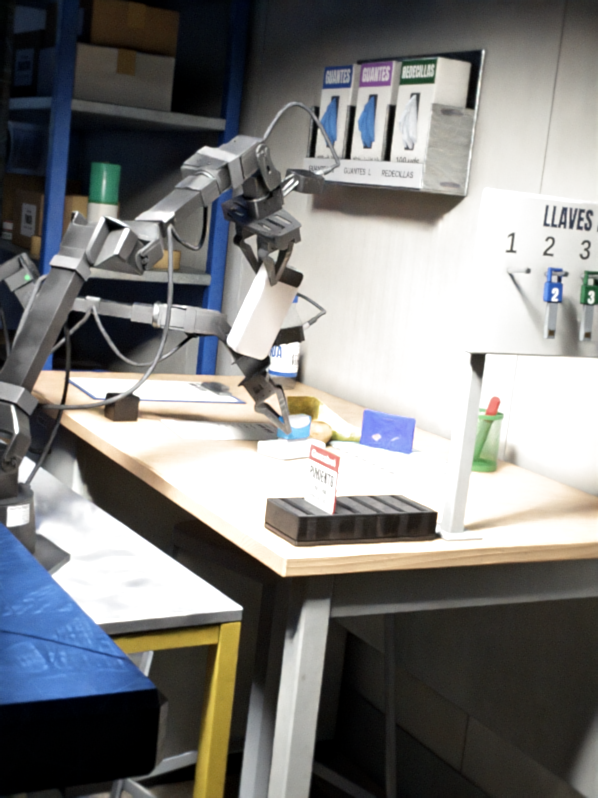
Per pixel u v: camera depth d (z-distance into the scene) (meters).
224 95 3.173
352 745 2.657
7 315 5.104
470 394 1.623
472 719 2.298
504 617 2.091
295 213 2.936
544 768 2.119
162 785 2.467
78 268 1.476
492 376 2.263
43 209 3.313
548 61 2.141
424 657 2.295
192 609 1.356
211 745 1.394
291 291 1.888
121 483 2.302
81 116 3.238
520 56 2.208
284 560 1.484
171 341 3.583
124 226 1.497
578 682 1.928
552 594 1.718
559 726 1.965
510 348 1.620
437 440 2.333
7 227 3.710
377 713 2.573
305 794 1.576
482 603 1.661
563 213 1.618
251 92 3.153
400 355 2.531
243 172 1.712
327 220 2.802
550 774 2.105
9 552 0.344
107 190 3.178
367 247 2.650
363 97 2.497
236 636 1.383
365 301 2.653
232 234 3.237
